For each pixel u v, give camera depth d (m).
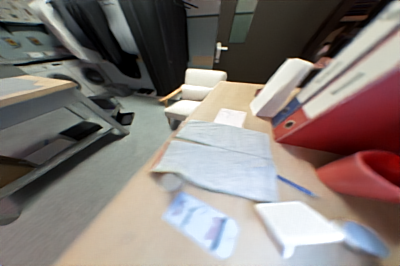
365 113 0.165
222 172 0.230
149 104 2.158
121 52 1.538
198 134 0.314
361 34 0.172
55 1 1.193
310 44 1.011
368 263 0.140
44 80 0.833
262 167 0.228
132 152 1.269
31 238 0.735
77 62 2.023
